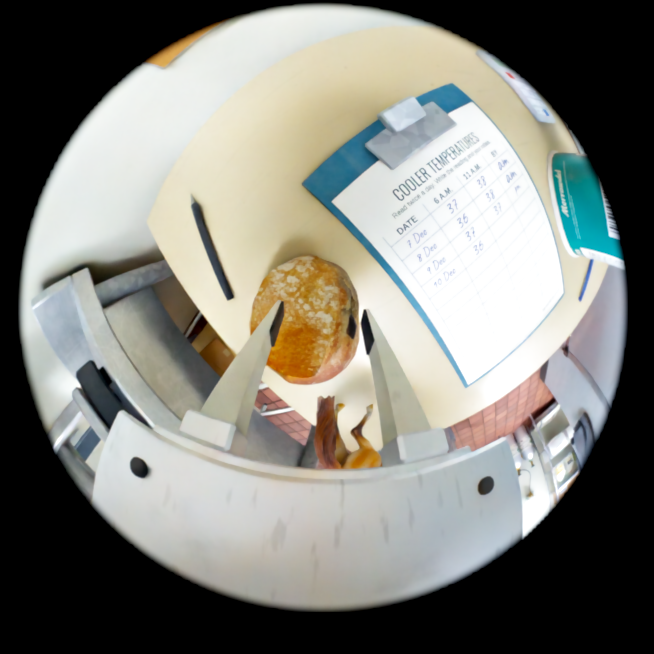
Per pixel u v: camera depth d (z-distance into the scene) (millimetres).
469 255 135
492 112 55
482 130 75
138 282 222
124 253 204
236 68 65
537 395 952
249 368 76
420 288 158
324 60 71
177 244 194
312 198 150
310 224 160
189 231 183
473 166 99
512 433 1245
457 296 153
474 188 109
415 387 211
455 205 121
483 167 96
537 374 874
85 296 105
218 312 221
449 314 161
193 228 181
